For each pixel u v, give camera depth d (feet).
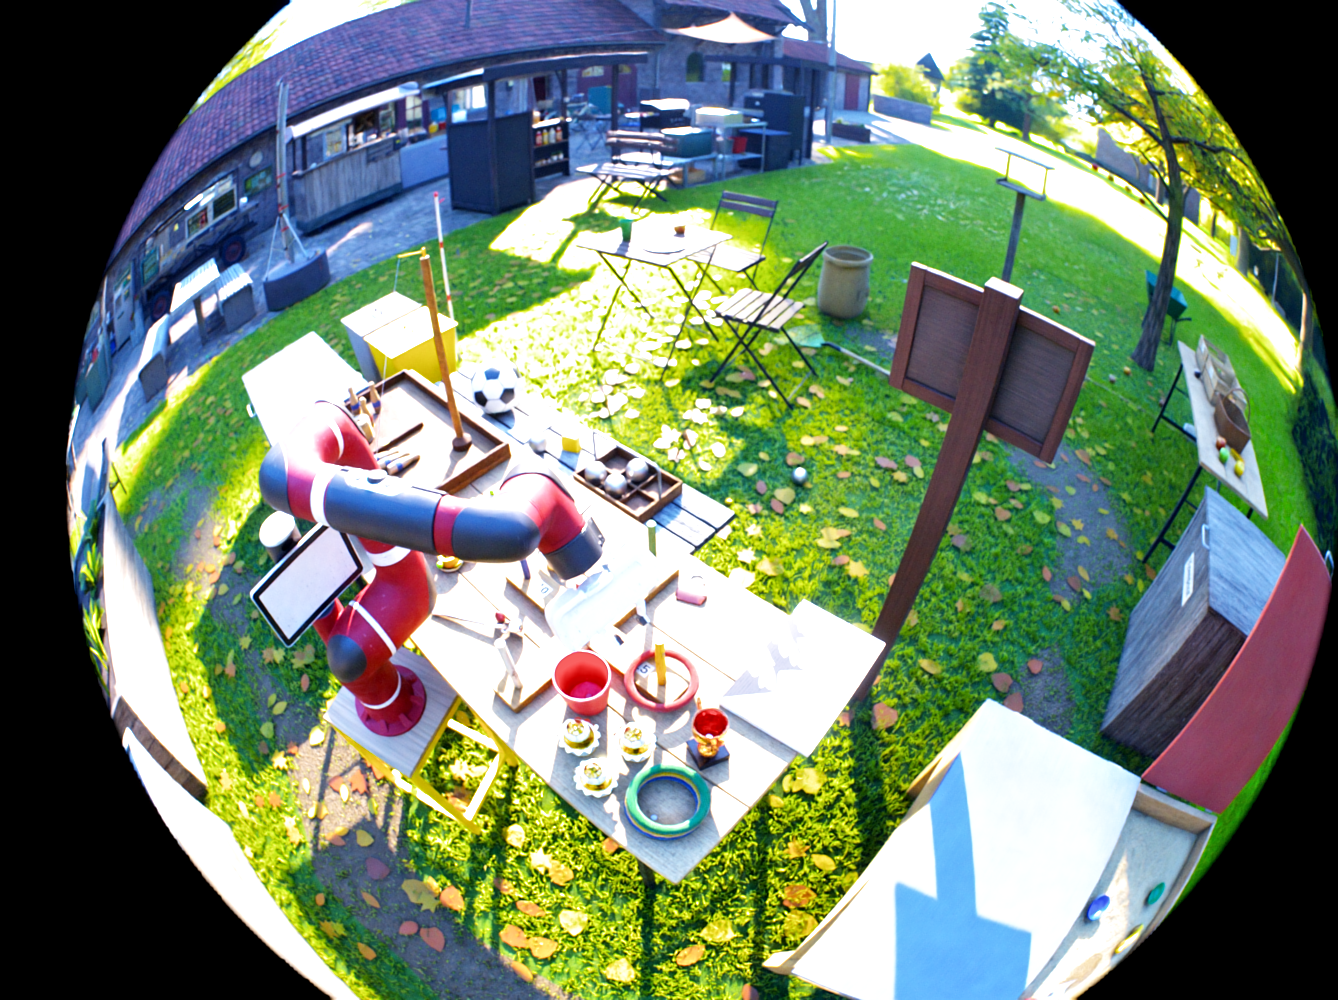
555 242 16.765
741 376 10.901
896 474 8.972
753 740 3.346
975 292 3.381
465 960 3.465
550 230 17.739
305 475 2.255
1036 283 17.092
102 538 4.066
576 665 3.485
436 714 3.944
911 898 2.829
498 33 34.386
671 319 12.758
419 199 24.474
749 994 3.460
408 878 4.122
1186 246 44.232
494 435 5.226
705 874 4.636
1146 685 4.649
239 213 20.128
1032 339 3.290
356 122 22.143
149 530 7.158
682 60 50.548
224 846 2.892
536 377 10.797
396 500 2.260
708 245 9.920
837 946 2.598
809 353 11.654
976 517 8.393
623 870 4.567
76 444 9.842
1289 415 12.396
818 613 4.002
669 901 4.341
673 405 10.267
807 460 9.265
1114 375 12.474
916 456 9.441
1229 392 6.026
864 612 7.035
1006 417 3.719
